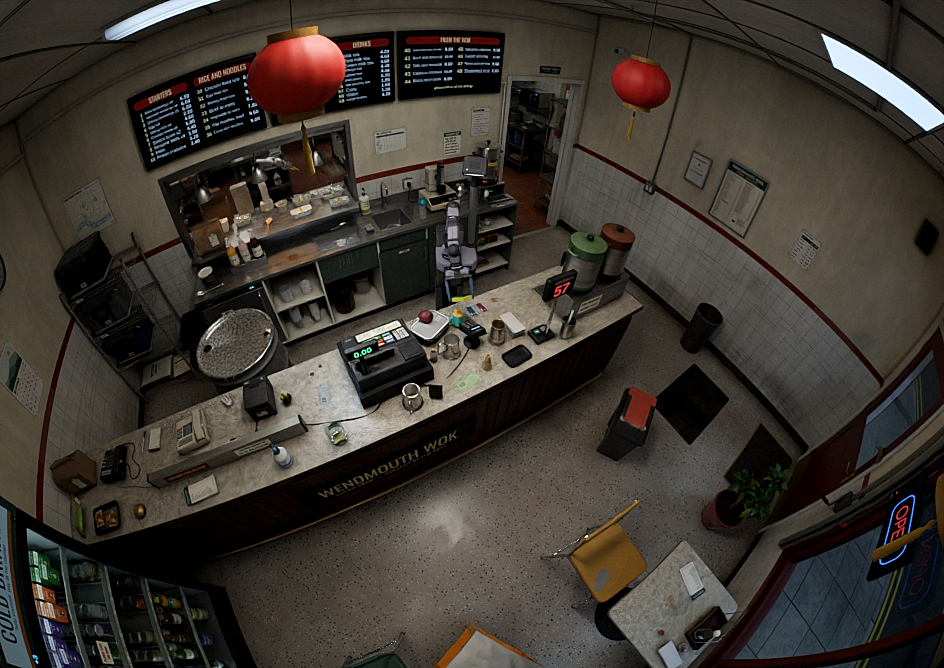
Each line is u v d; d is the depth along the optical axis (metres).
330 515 1.991
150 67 1.313
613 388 3.020
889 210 1.221
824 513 1.265
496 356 2.021
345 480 1.803
